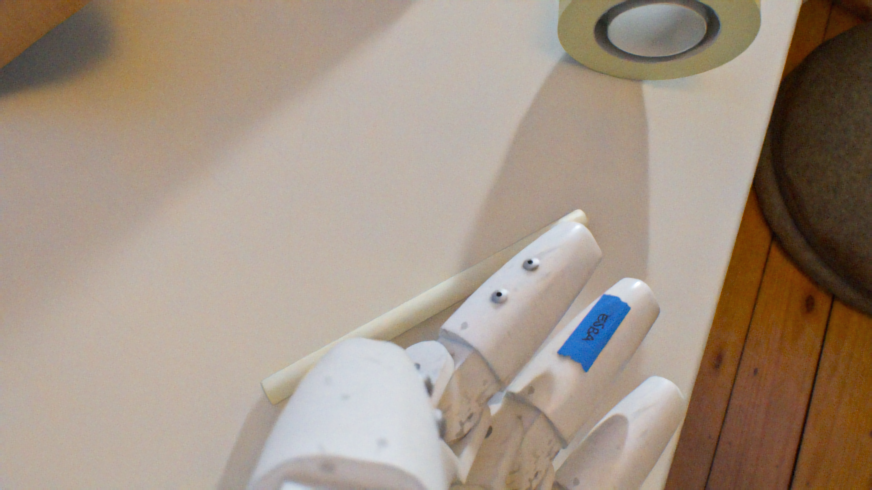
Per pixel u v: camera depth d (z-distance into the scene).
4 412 0.165
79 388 0.171
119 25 0.195
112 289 0.178
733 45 0.210
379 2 0.218
